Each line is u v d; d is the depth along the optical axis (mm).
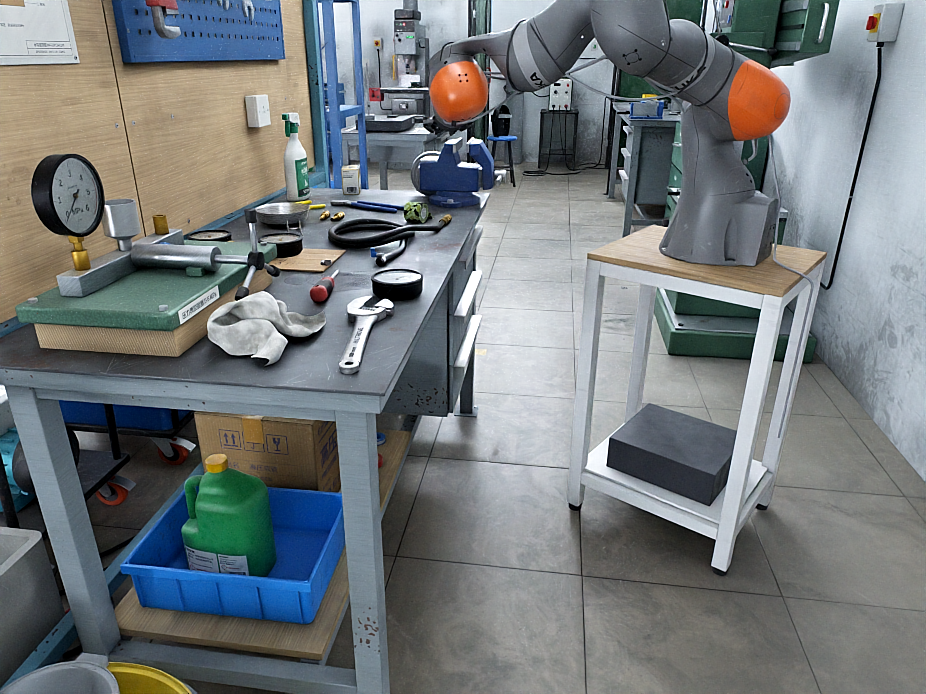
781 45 2718
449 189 2116
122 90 1415
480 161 2074
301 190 2164
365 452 1043
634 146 4614
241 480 1429
